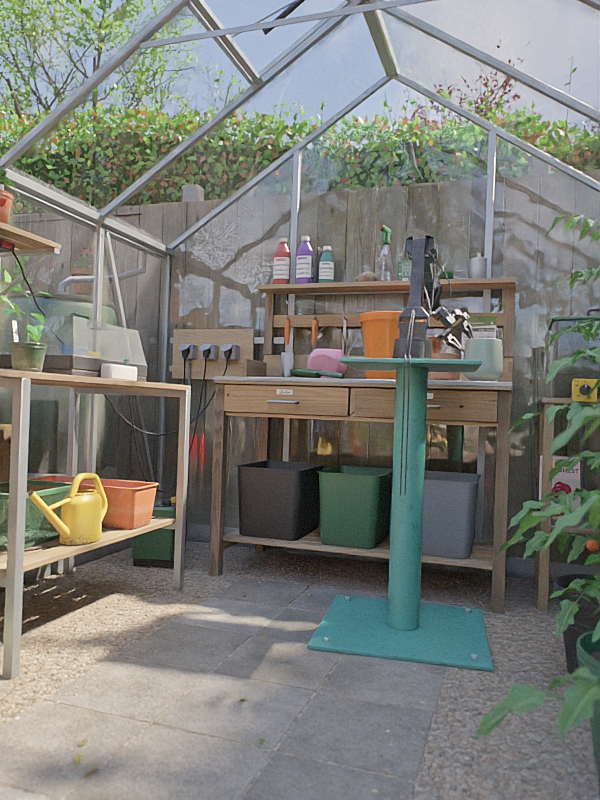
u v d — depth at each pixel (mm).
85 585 2484
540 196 2881
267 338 3188
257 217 3320
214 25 2217
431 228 3033
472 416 2352
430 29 2403
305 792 1200
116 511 2214
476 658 1843
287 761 1302
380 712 1527
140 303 3534
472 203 2975
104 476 3225
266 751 1337
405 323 2112
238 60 2437
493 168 2900
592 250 2809
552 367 1619
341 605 2303
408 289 2957
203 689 1616
